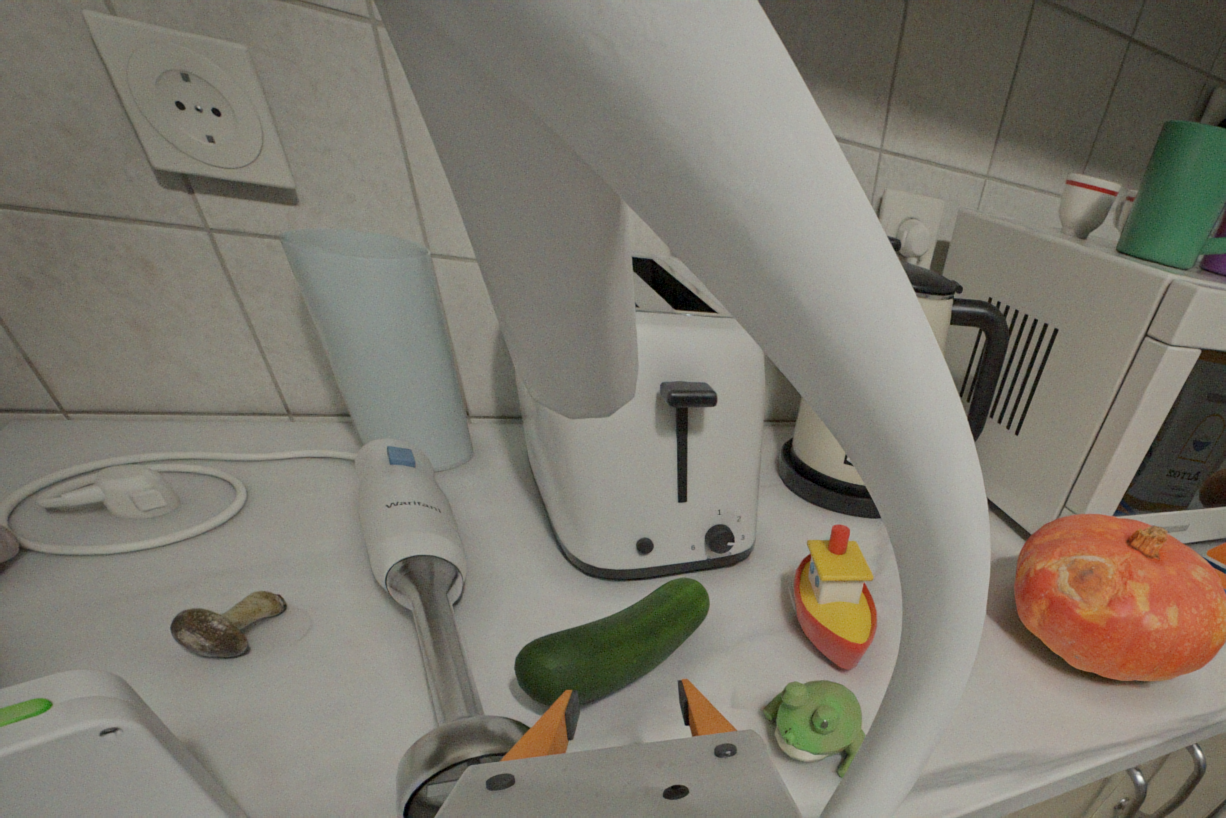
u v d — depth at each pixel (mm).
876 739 61
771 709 386
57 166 420
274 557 419
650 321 374
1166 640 434
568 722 225
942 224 715
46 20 382
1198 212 512
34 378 481
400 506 402
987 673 473
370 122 469
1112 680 498
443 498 446
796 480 632
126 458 463
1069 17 630
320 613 388
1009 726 431
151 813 216
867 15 557
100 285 464
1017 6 603
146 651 341
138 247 459
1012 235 602
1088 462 566
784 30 539
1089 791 598
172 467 466
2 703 189
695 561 485
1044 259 572
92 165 426
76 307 466
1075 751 425
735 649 438
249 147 438
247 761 304
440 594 369
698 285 474
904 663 54
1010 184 720
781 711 362
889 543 601
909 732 58
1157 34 679
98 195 435
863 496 625
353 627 384
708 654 428
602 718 367
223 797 251
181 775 217
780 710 366
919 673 53
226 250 480
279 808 289
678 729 372
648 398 386
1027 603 478
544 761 151
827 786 361
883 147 635
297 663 355
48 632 339
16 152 409
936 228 696
